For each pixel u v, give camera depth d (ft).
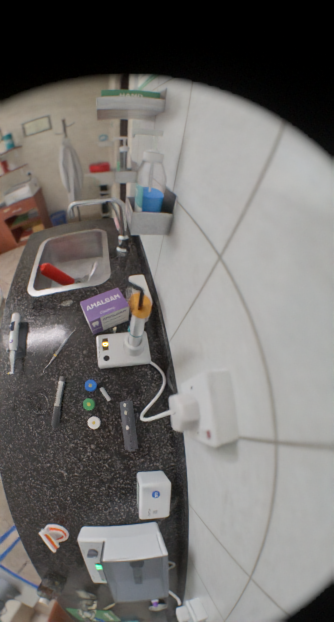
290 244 0.189
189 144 0.243
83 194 4.842
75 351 1.490
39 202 4.179
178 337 1.089
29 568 2.545
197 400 0.646
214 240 0.476
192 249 0.659
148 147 0.548
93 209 5.785
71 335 1.529
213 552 0.507
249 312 0.417
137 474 1.208
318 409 0.200
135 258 1.796
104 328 1.515
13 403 1.362
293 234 0.166
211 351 0.696
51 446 1.283
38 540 1.002
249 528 0.334
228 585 0.244
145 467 1.258
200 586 0.459
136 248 1.850
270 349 0.356
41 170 3.020
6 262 5.598
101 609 0.624
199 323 0.770
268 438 0.363
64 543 1.019
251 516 0.350
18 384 1.407
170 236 0.858
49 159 2.597
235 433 0.517
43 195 4.343
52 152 2.291
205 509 0.723
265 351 0.377
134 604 0.690
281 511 0.230
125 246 1.753
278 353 0.327
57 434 1.311
